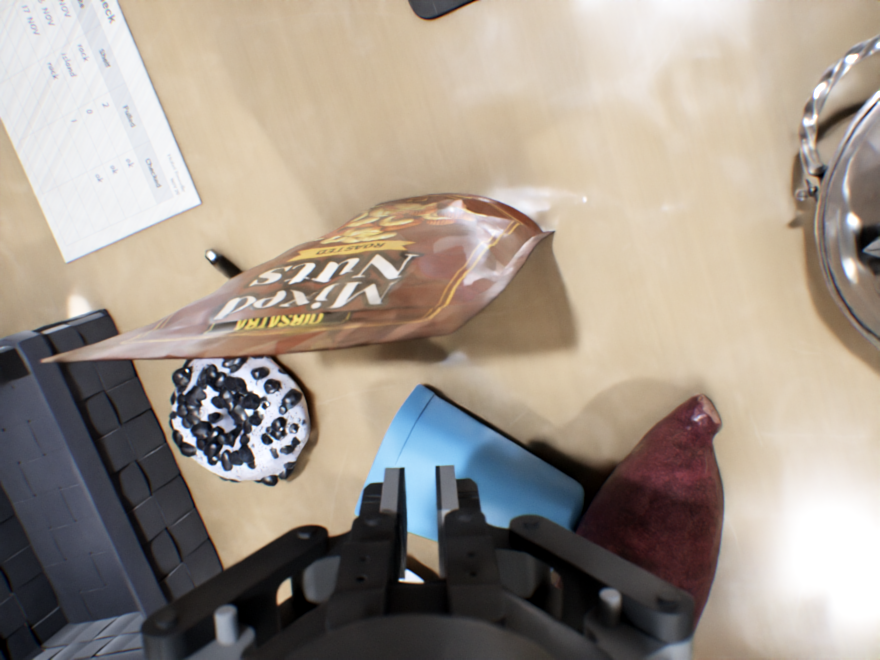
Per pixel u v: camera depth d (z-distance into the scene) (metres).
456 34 0.373
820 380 0.363
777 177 0.347
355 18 0.386
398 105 0.391
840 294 0.277
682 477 0.347
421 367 0.424
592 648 0.169
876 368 0.355
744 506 0.389
